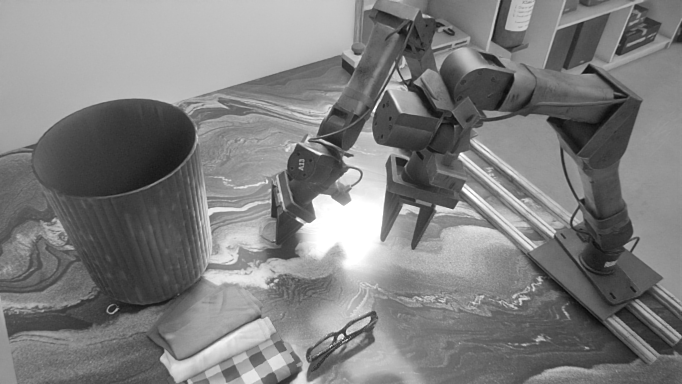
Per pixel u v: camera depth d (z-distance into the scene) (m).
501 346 0.942
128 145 0.985
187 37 1.369
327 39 1.619
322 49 1.631
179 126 0.936
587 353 0.936
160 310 0.976
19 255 1.058
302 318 0.973
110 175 1.003
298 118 1.426
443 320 0.978
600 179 0.822
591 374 0.906
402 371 0.902
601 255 0.993
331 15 1.573
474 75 0.638
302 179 0.945
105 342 0.924
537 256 1.063
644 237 2.330
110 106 0.925
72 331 0.937
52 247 1.076
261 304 0.982
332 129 0.996
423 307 0.998
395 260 1.079
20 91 1.222
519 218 1.177
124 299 0.932
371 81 0.981
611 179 0.830
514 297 1.020
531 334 0.961
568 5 2.835
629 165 2.694
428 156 0.712
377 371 0.901
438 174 0.654
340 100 0.998
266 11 1.448
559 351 0.937
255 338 0.894
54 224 1.122
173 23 1.326
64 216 0.796
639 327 0.978
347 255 1.085
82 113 0.903
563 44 3.018
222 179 1.241
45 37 1.182
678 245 2.301
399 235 1.129
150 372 0.886
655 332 0.967
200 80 1.466
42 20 1.158
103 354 0.907
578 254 1.057
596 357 0.930
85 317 0.959
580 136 0.769
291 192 1.033
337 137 0.992
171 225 0.845
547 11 2.746
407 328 0.964
